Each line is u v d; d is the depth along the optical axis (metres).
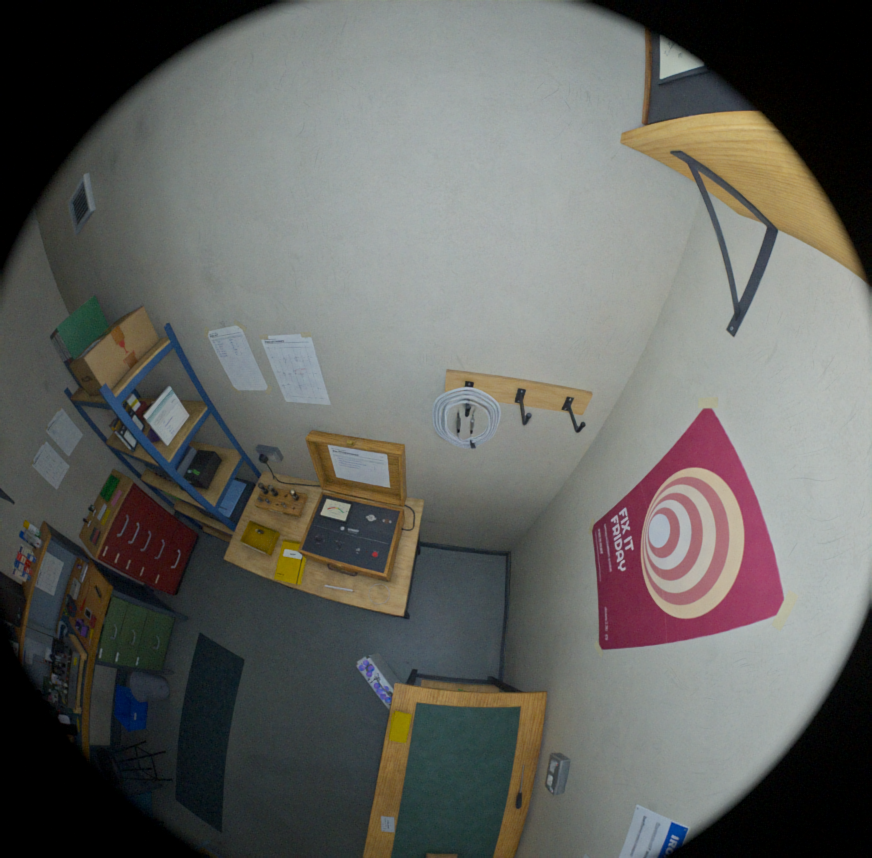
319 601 1.670
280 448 1.261
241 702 1.067
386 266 0.568
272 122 0.250
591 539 0.811
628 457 0.668
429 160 0.361
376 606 1.030
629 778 0.189
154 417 0.750
